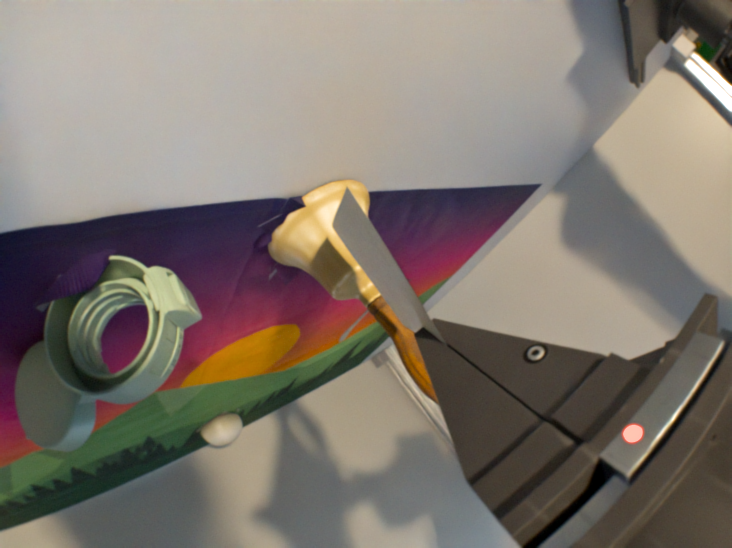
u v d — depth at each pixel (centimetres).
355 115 18.8
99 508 47.7
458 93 22.9
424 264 54.8
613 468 5.8
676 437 5.3
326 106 17.0
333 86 16.1
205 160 14.9
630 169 62.8
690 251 57.4
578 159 68.2
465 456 8.8
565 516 6.3
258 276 26.2
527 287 82.7
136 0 7.8
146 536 49.5
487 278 89.1
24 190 9.5
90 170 11.2
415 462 93.0
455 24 17.0
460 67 20.6
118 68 9.1
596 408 7.4
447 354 12.7
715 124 49.1
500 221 65.5
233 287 25.1
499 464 7.7
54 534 38.6
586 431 7.1
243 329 32.1
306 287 33.6
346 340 64.4
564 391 8.7
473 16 17.2
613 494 5.6
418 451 96.0
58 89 8.1
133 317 19.8
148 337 13.8
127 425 32.3
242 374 42.9
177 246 17.9
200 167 15.0
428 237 44.9
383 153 23.6
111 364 21.9
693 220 56.1
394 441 94.5
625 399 7.1
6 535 31.5
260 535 61.4
